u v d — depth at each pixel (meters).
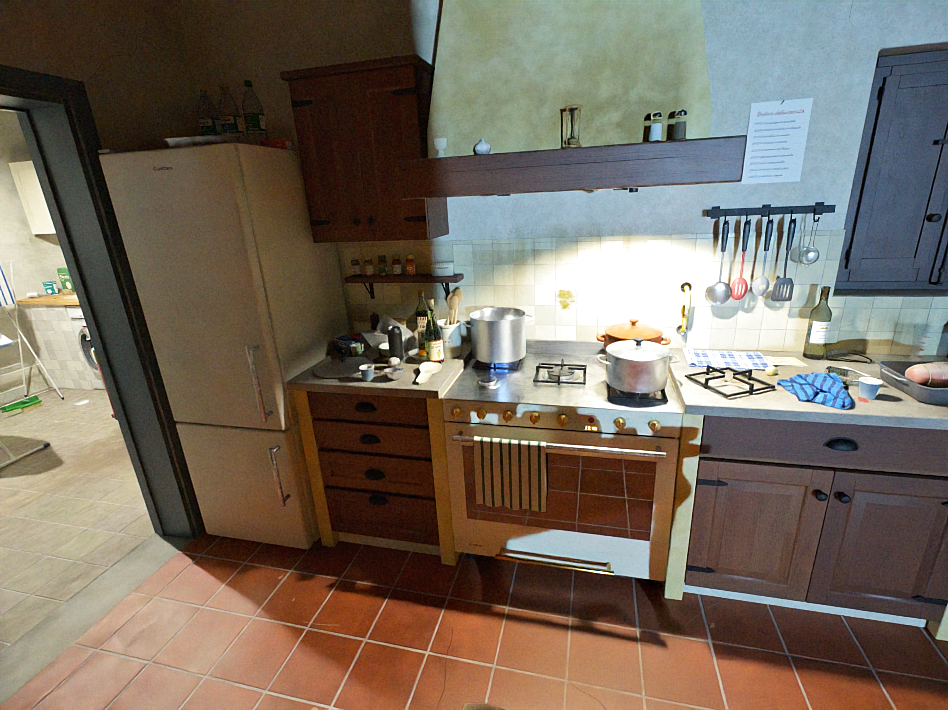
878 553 1.633
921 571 1.620
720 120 1.835
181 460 2.287
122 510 2.656
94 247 1.933
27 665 1.761
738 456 1.665
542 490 1.797
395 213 1.971
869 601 1.698
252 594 2.033
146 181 1.776
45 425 3.799
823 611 1.810
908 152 1.800
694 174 1.396
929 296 1.858
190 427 2.144
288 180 1.987
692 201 1.950
